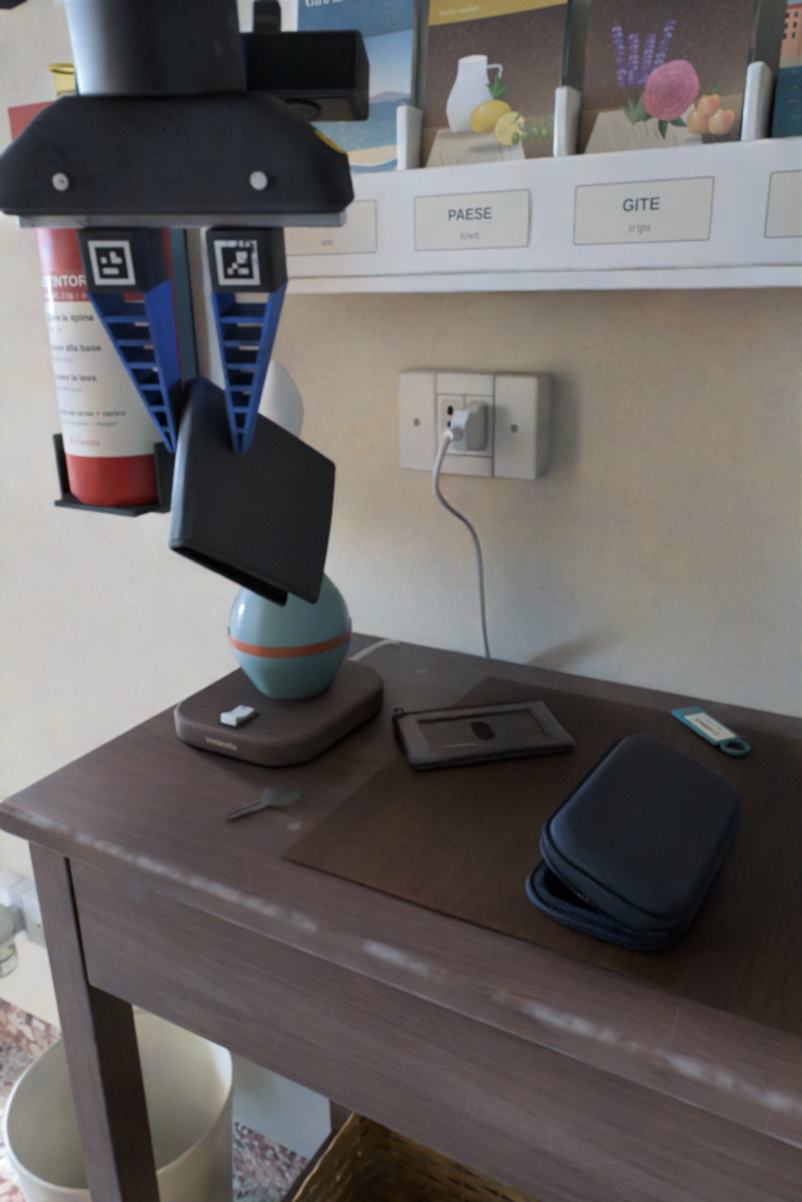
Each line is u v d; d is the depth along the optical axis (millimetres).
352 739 647
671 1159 407
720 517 661
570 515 717
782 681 673
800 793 566
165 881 510
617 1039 390
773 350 612
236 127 317
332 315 769
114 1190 669
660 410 659
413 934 452
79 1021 623
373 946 447
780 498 637
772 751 617
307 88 383
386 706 696
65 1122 1080
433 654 792
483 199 608
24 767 1189
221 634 943
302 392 806
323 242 675
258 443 412
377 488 797
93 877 565
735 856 506
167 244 775
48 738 1145
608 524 704
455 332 719
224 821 551
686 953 434
